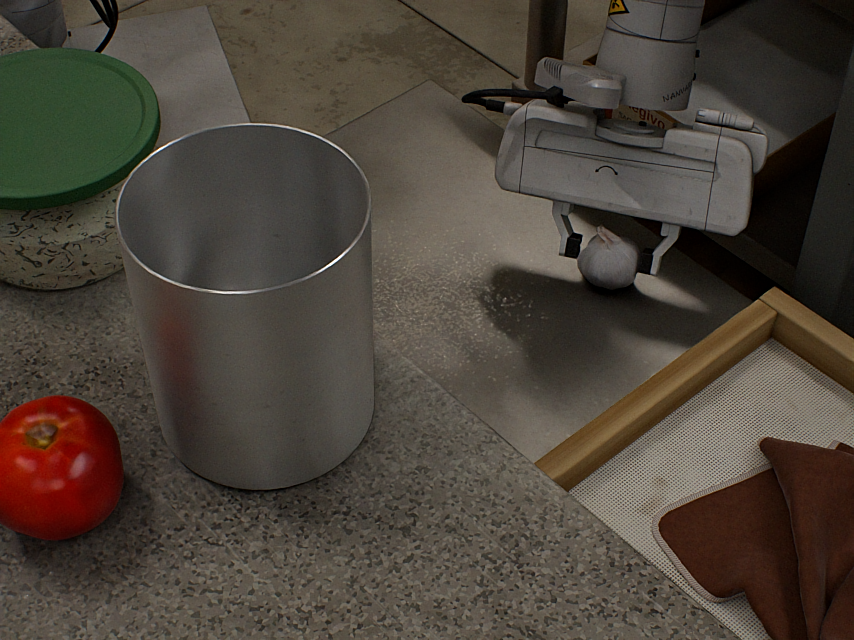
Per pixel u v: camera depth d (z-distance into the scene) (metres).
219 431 0.664
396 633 0.643
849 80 1.064
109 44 1.690
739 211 1.140
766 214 1.390
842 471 0.965
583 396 1.130
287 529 0.680
